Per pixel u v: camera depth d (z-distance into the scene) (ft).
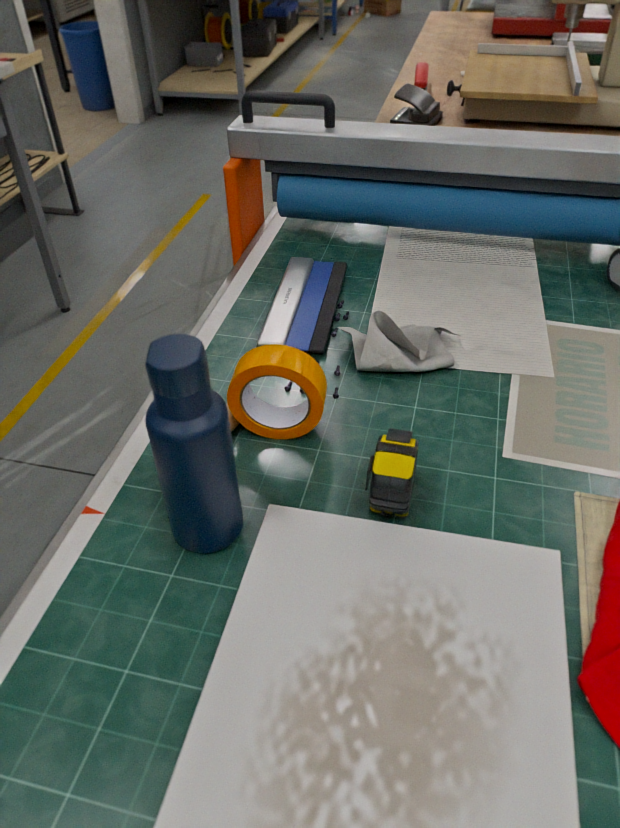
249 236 3.971
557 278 3.426
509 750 1.669
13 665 1.883
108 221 10.719
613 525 2.153
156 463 1.950
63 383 7.537
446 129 3.446
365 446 2.521
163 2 14.617
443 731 1.708
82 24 14.725
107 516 2.290
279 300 3.231
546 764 1.642
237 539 2.202
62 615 2.001
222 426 1.873
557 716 1.730
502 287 3.368
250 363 2.369
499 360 2.906
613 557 2.046
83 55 14.294
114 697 1.806
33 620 2.007
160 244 10.063
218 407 1.881
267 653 1.883
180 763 1.664
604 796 1.593
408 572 2.077
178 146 13.257
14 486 6.346
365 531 2.203
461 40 7.355
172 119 14.543
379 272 3.516
